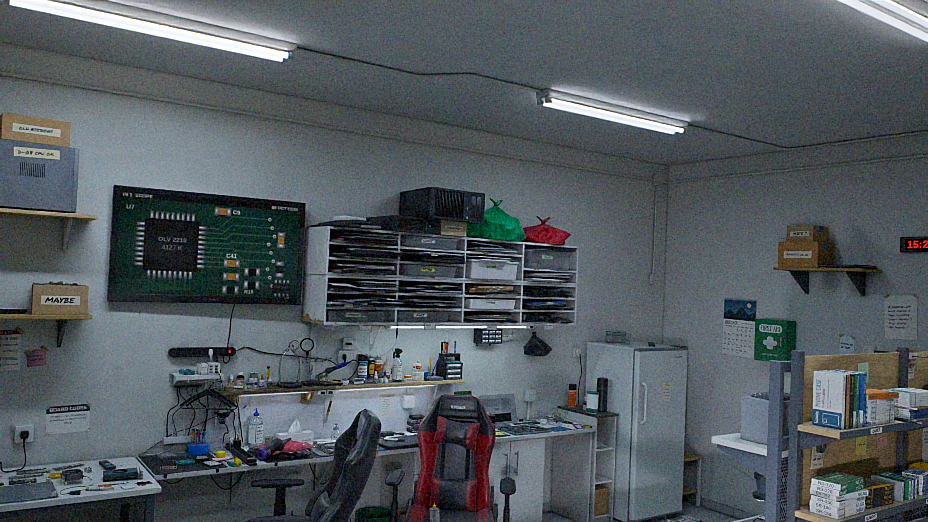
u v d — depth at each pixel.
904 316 5.005
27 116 3.680
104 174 4.094
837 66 3.625
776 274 5.803
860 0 2.805
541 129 5.412
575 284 5.636
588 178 6.173
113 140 4.119
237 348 4.515
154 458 4.145
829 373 2.403
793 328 5.628
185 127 4.337
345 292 4.554
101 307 4.088
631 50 3.515
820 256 5.311
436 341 5.329
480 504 4.511
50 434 3.950
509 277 5.221
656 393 5.727
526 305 5.371
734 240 6.131
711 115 4.753
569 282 5.699
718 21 3.087
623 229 6.411
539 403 5.880
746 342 5.986
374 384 4.878
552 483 5.941
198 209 4.322
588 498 5.610
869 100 4.226
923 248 4.897
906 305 4.998
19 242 3.866
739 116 4.747
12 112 3.846
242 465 4.089
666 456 5.795
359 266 4.578
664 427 5.780
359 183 4.977
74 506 3.441
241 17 3.288
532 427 5.440
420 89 4.411
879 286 5.153
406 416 5.188
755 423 2.605
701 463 6.256
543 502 5.908
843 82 3.892
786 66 3.660
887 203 5.136
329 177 4.854
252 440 4.490
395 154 5.133
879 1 2.618
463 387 5.464
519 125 5.306
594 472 5.617
